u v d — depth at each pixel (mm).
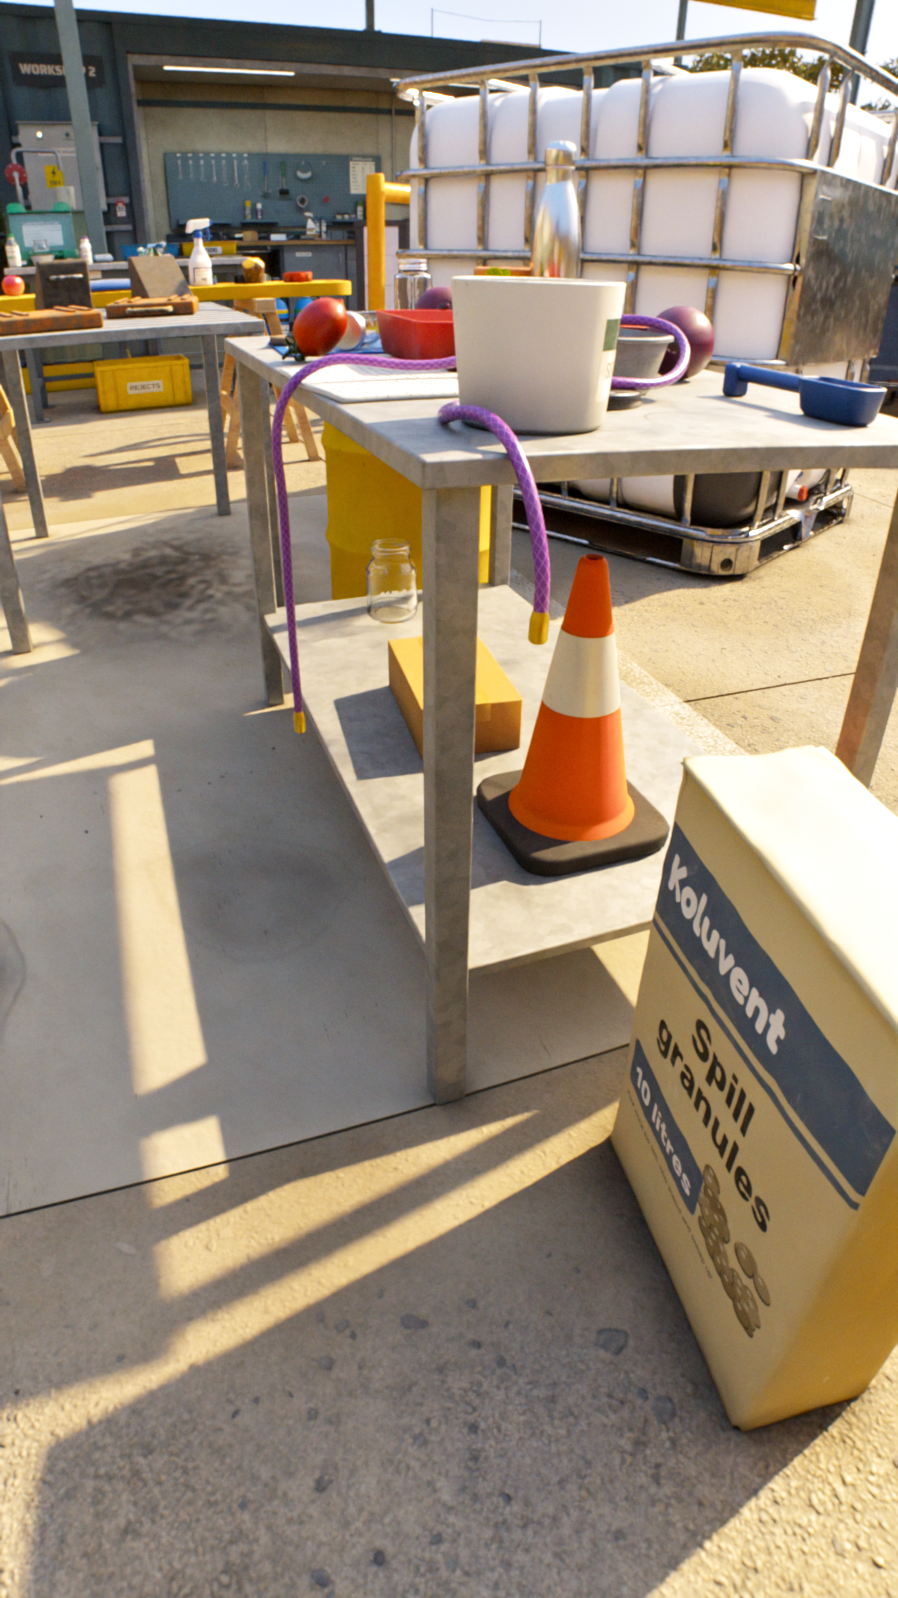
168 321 1724
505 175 2140
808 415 730
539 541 540
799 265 1878
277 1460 589
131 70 5978
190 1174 795
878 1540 548
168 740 1491
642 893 888
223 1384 634
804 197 1817
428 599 610
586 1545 548
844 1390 608
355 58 6427
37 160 5895
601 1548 546
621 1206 777
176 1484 573
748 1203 560
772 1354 544
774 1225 527
